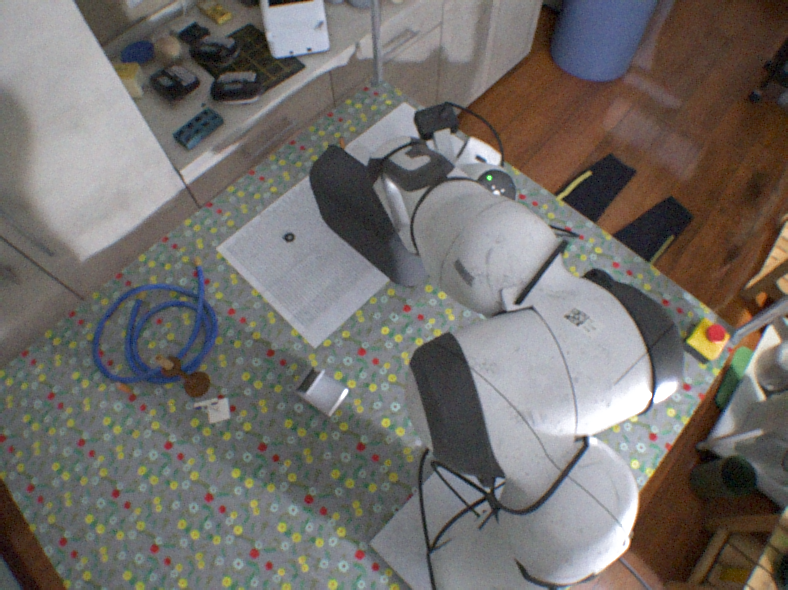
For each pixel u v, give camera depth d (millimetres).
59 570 871
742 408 1654
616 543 335
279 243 1184
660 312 349
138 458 968
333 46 1405
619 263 1133
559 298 368
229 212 1230
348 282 1132
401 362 1045
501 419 328
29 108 850
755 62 2585
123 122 1028
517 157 2288
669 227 2091
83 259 1170
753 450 1505
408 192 526
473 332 362
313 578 865
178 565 878
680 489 1623
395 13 1468
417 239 504
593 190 2183
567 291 372
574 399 329
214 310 1111
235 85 1281
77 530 905
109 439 986
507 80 2522
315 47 1370
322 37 1345
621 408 338
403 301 1107
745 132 2342
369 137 1324
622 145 2310
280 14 1268
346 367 1043
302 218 1214
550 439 337
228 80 1302
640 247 2046
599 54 2361
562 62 2530
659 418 972
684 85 2495
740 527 1366
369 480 941
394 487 934
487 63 2205
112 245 1217
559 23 2436
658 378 335
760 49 2639
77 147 979
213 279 1146
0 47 745
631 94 2465
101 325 1090
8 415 1011
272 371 1044
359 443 973
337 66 1453
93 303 1128
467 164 765
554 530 335
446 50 1865
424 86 1914
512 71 2552
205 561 881
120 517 917
